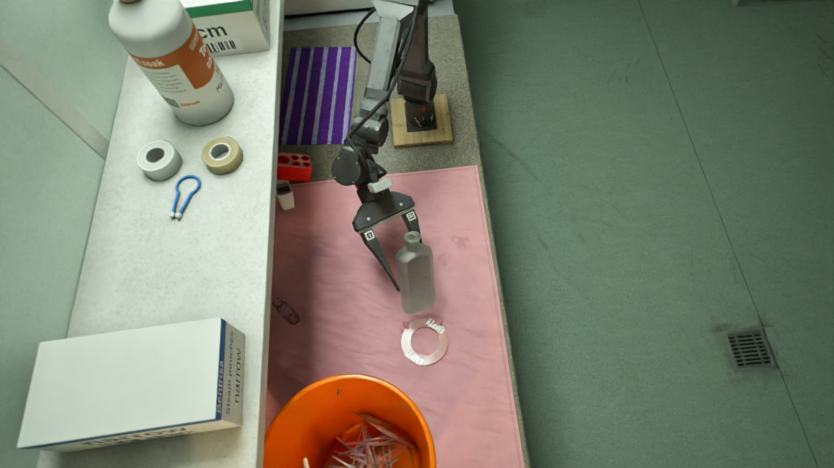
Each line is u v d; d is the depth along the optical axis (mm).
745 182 2279
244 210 732
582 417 1881
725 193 2259
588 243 2179
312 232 1224
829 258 2112
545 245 2182
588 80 2561
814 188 2253
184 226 724
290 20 1605
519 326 2035
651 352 1973
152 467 590
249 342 649
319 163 1310
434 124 1329
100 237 721
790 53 2586
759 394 1894
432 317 1123
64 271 671
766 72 2540
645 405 1891
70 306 676
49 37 691
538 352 1988
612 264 2134
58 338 649
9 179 600
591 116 2465
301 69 1447
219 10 784
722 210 2223
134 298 680
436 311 1125
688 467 1799
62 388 558
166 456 595
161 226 726
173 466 590
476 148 1312
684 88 2517
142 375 561
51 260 651
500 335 1100
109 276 695
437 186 1267
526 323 2039
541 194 2290
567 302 2071
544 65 2614
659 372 1940
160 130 799
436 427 1025
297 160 1251
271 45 869
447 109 1353
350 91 1406
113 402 549
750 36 2645
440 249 1193
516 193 2297
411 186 1269
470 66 2629
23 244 610
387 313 1131
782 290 2061
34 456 596
